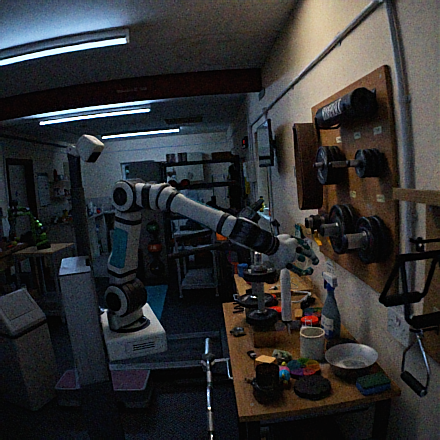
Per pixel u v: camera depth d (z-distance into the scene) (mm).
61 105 3308
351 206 1396
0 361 2270
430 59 819
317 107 1760
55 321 4073
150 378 2493
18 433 1987
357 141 1331
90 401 1087
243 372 1247
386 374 1113
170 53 2683
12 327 2192
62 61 2518
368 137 1231
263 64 3152
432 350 889
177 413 2299
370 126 1204
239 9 1968
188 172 8357
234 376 1224
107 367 1195
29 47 2066
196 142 8595
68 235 6123
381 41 1059
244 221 966
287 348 1398
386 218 1154
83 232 1336
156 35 2277
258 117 3608
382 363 1252
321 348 1273
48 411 2285
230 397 2460
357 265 1433
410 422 1012
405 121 977
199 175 8382
